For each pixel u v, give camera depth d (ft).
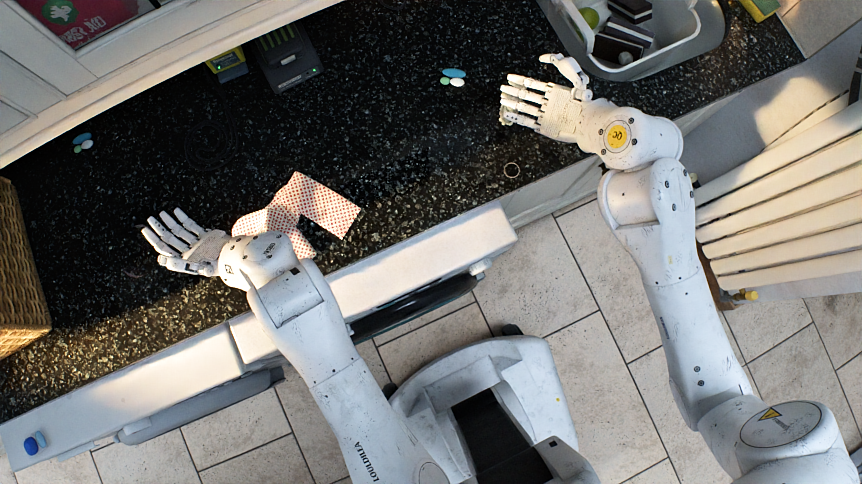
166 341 2.935
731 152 4.560
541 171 3.095
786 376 5.675
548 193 4.913
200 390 3.065
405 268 3.180
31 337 2.839
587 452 5.573
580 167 4.278
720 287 5.312
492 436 3.136
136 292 2.990
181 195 3.098
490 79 3.210
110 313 2.968
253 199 3.086
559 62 2.242
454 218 3.098
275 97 3.208
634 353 5.767
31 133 1.975
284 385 5.754
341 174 3.107
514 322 5.853
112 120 3.203
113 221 3.075
